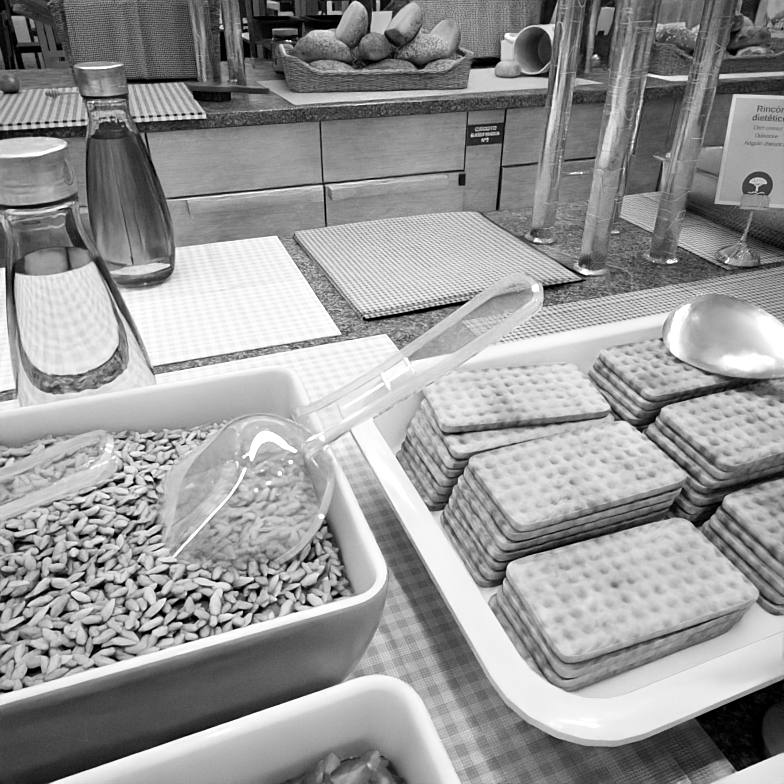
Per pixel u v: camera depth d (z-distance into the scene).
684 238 0.866
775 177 0.758
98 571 0.294
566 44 0.730
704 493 0.402
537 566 0.353
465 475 0.398
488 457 0.399
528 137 2.134
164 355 0.601
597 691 0.320
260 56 6.140
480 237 0.853
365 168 1.997
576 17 0.716
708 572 0.353
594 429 0.428
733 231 0.891
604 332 0.519
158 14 2.077
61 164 0.353
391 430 0.470
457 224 0.894
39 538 0.305
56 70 2.379
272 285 0.732
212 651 0.245
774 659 0.275
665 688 0.264
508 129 2.095
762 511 0.380
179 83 2.133
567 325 0.655
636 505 0.382
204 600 0.286
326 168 1.955
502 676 0.267
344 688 0.229
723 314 0.471
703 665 0.272
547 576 0.347
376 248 0.816
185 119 1.719
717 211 0.903
